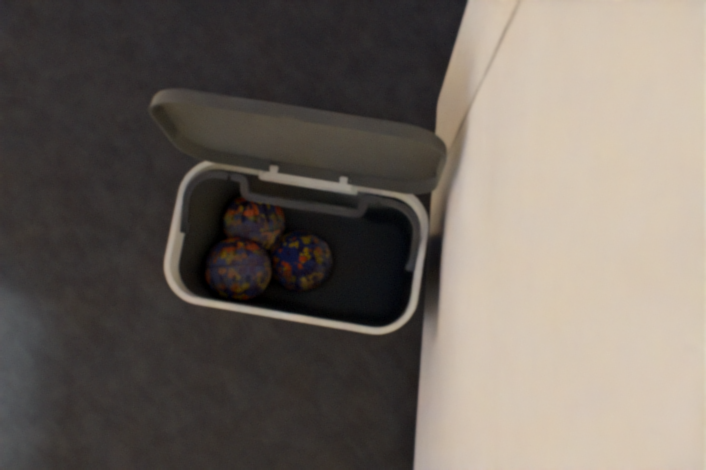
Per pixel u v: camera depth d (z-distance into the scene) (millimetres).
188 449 1059
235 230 938
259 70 1136
